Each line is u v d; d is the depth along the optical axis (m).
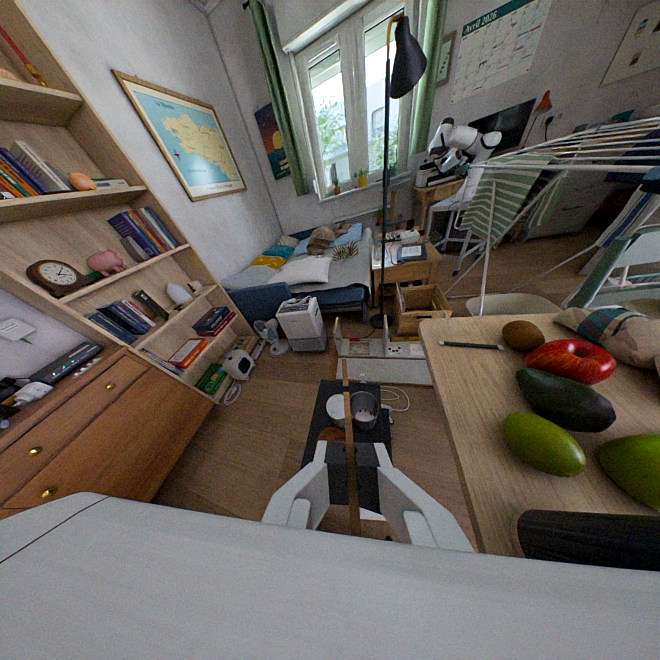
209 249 1.571
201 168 1.498
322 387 0.669
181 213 1.341
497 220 0.813
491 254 1.771
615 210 1.643
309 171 2.214
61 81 0.688
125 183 0.909
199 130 1.484
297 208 2.563
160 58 1.210
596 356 0.223
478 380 0.298
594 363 0.215
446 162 1.507
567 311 0.307
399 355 1.173
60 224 0.796
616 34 1.174
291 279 1.377
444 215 2.191
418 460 0.763
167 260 1.222
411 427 0.863
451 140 1.202
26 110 0.662
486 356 0.324
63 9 0.813
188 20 1.404
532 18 1.218
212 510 0.840
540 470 0.190
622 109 1.371
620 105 1.361
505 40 1.304
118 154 0.839
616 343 0.249
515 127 1.496
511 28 1.265
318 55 1.617
